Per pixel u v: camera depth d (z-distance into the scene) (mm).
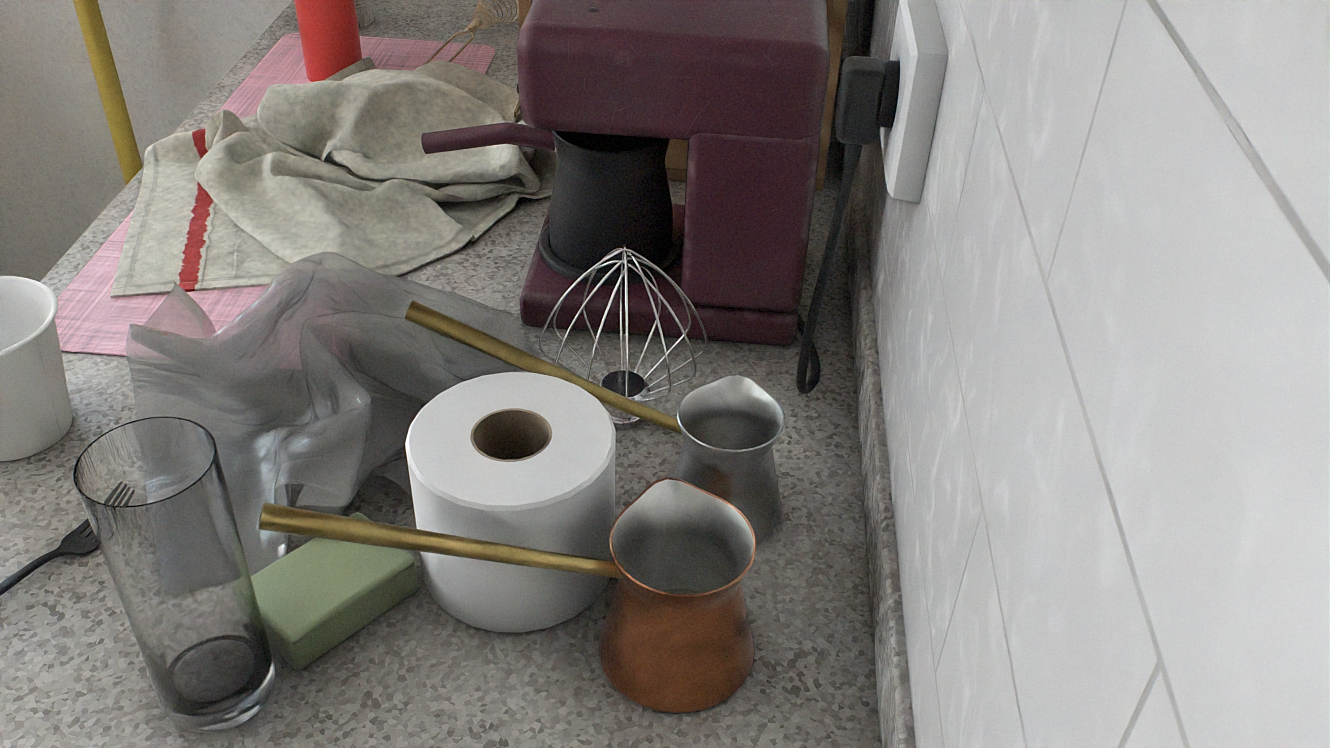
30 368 696
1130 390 293
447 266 913
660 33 717
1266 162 228
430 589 649
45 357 704
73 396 777
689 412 685
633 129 747
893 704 559
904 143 620
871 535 676
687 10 746
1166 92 284
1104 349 315
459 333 661
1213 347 246
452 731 587
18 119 1573
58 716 586
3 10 1477
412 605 649
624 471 739
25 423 714
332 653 622
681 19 734
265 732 583
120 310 850
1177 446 261
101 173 1615
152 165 1014
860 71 631
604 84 728
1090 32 350
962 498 476
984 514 436
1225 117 249
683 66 717
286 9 1302
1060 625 334
